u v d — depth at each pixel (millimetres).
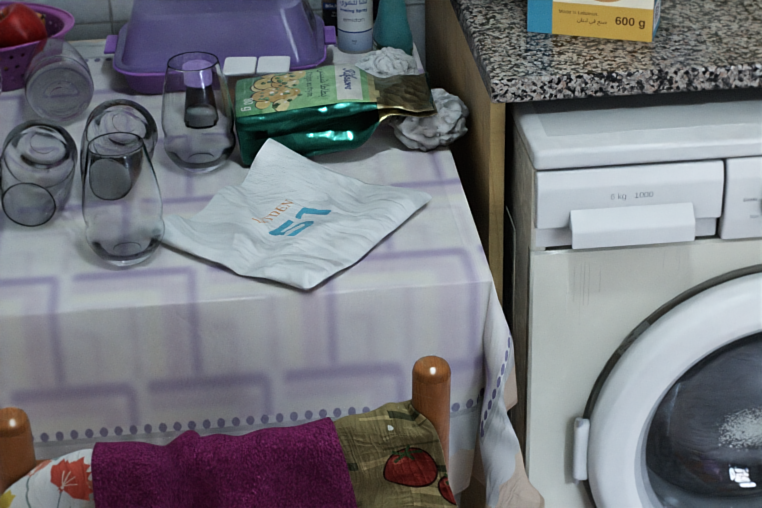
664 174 1939
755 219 1976
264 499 1571
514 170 2054
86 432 1900
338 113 2083
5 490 1545
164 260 1921
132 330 1846
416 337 1885
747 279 2005
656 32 2082
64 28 2361
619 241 1948
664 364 2013
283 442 1564
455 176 2087
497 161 2042
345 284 1865
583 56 2021
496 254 2101
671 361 2011
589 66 1994
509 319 2163
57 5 2503
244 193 2049
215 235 1949
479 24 2117
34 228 1994
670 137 1940
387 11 2313
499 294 2128
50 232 1985
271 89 2133
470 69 2143
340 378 1906
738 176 1948
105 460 1543
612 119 1985
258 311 1850
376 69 2249
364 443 1583
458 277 1873
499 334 1877
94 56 2449
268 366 1885
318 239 1923
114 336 1847
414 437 1594
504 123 2019
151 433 1910
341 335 1877
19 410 1524
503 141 2030
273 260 1888
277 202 2020
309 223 1965
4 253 1943
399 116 2133
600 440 2064
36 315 1826
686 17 2124
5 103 2311
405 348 1891
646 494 2115
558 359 2050
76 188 2082
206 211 2006
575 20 2068
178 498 1562
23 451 1525
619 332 2041
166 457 1547
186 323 1849
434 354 1896
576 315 2024
